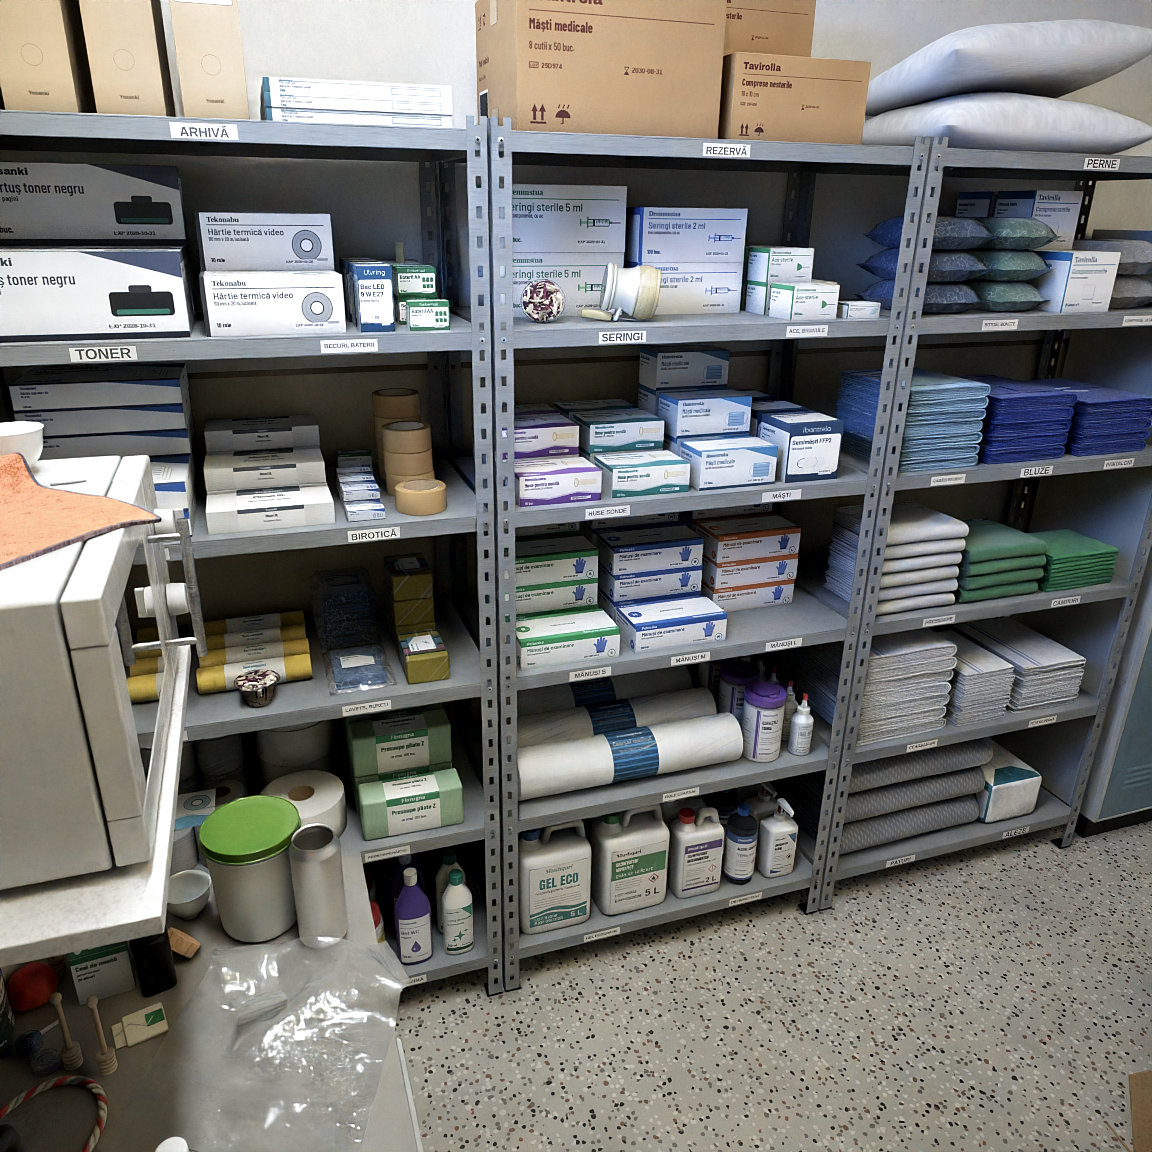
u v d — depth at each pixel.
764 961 2.405
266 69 1.842
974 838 2.694
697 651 2.114
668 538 2.207
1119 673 2.692
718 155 1.710
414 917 2.157
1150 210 2.682
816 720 2.554
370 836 2.037
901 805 2.586
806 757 2.380
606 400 2.266
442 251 2.049
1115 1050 2.160
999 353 2.691
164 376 1.796
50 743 0.728
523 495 1.859
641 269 1.814
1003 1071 2.104
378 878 2.496
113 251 1.474
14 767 0.725
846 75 1.764
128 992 1.173
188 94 1.430
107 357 1.500
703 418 2.075
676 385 2.160
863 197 2.369
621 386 2.339
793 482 2.063
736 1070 2.098
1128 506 2.603
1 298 1.446
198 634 1.053
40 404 1.711
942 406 2.124
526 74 1.580
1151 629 2.594
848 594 2.385
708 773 2.306
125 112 1.412
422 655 1.939
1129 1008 2.276
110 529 0.837
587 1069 2.095
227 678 1.879
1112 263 2.135
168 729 1.021
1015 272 2.078
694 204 2.230
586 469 1.902
